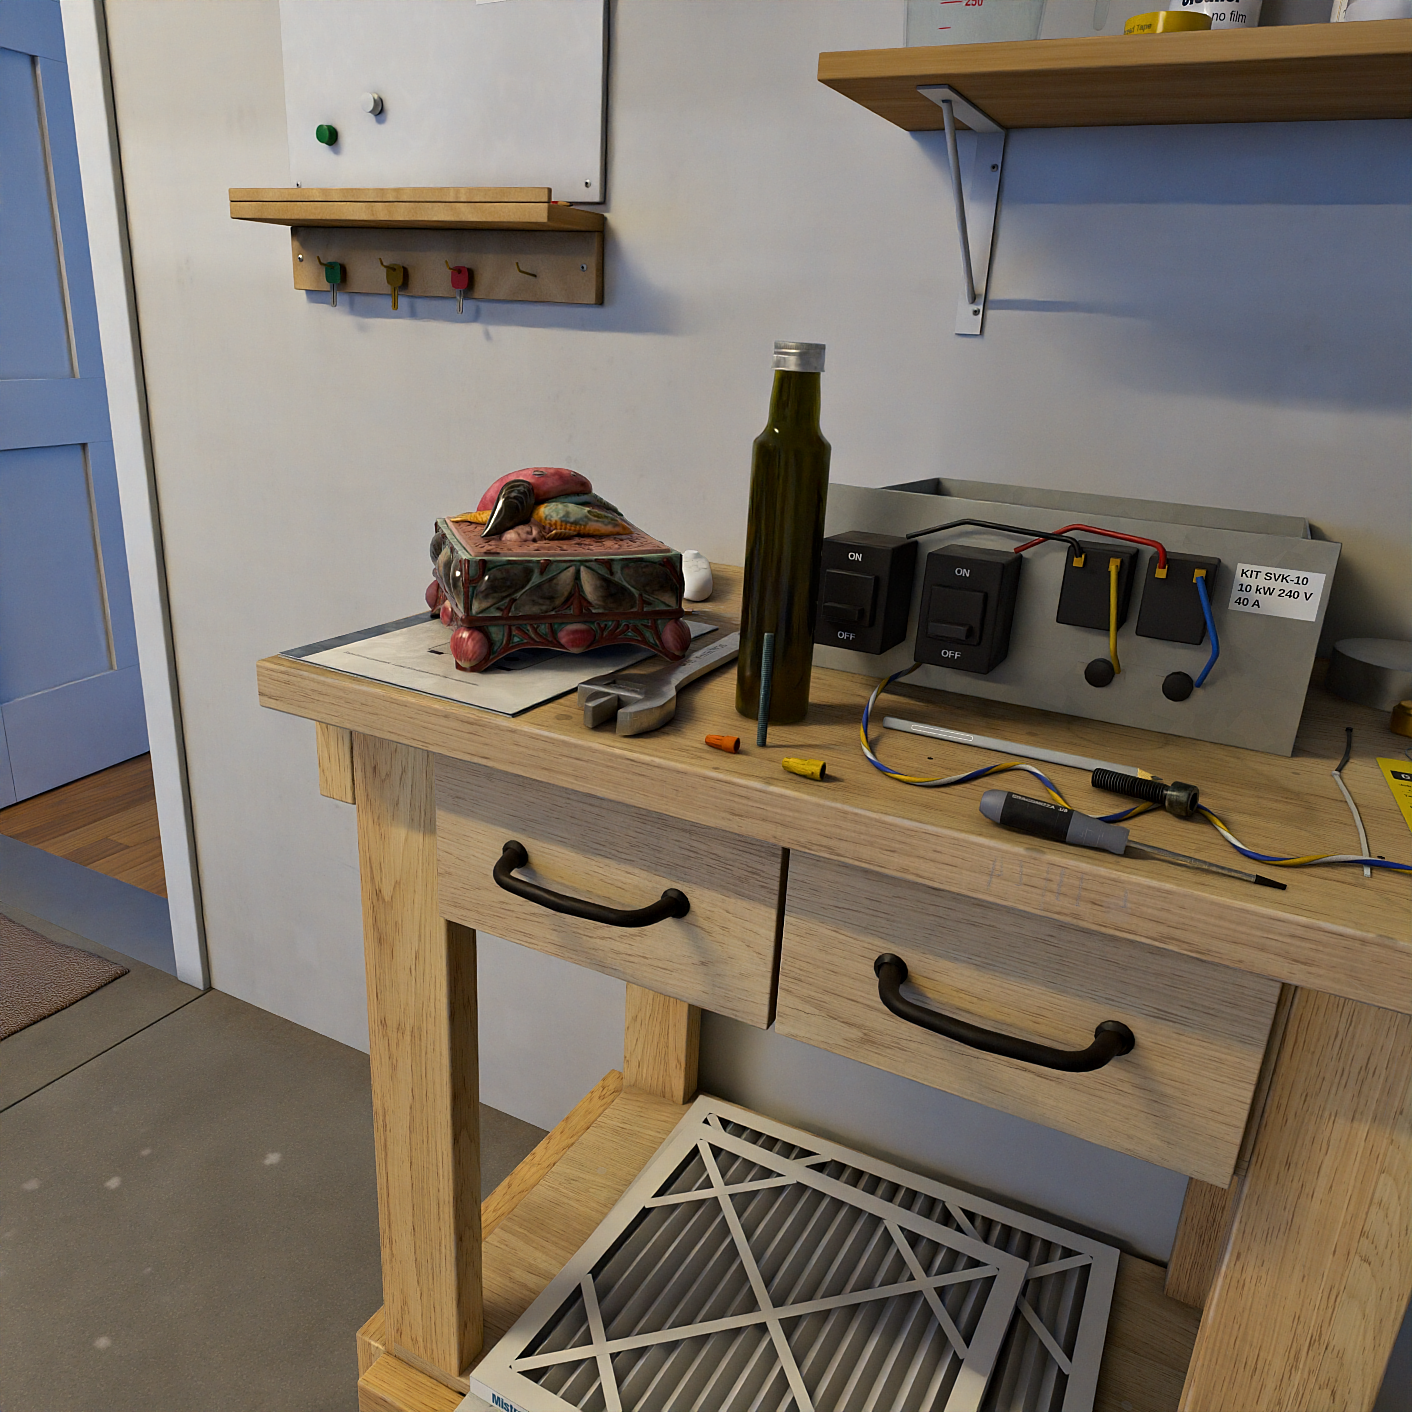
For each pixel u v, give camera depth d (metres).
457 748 0.731
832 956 0.677
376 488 1.411
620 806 0.722
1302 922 0.515
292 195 1.216
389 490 1.402
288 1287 1.314
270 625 1.570
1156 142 0.920
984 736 0.704
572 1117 1.370
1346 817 0.630
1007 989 0.629
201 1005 1.828
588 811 0.735
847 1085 1.324
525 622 0.793
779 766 0.658
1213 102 0.820
